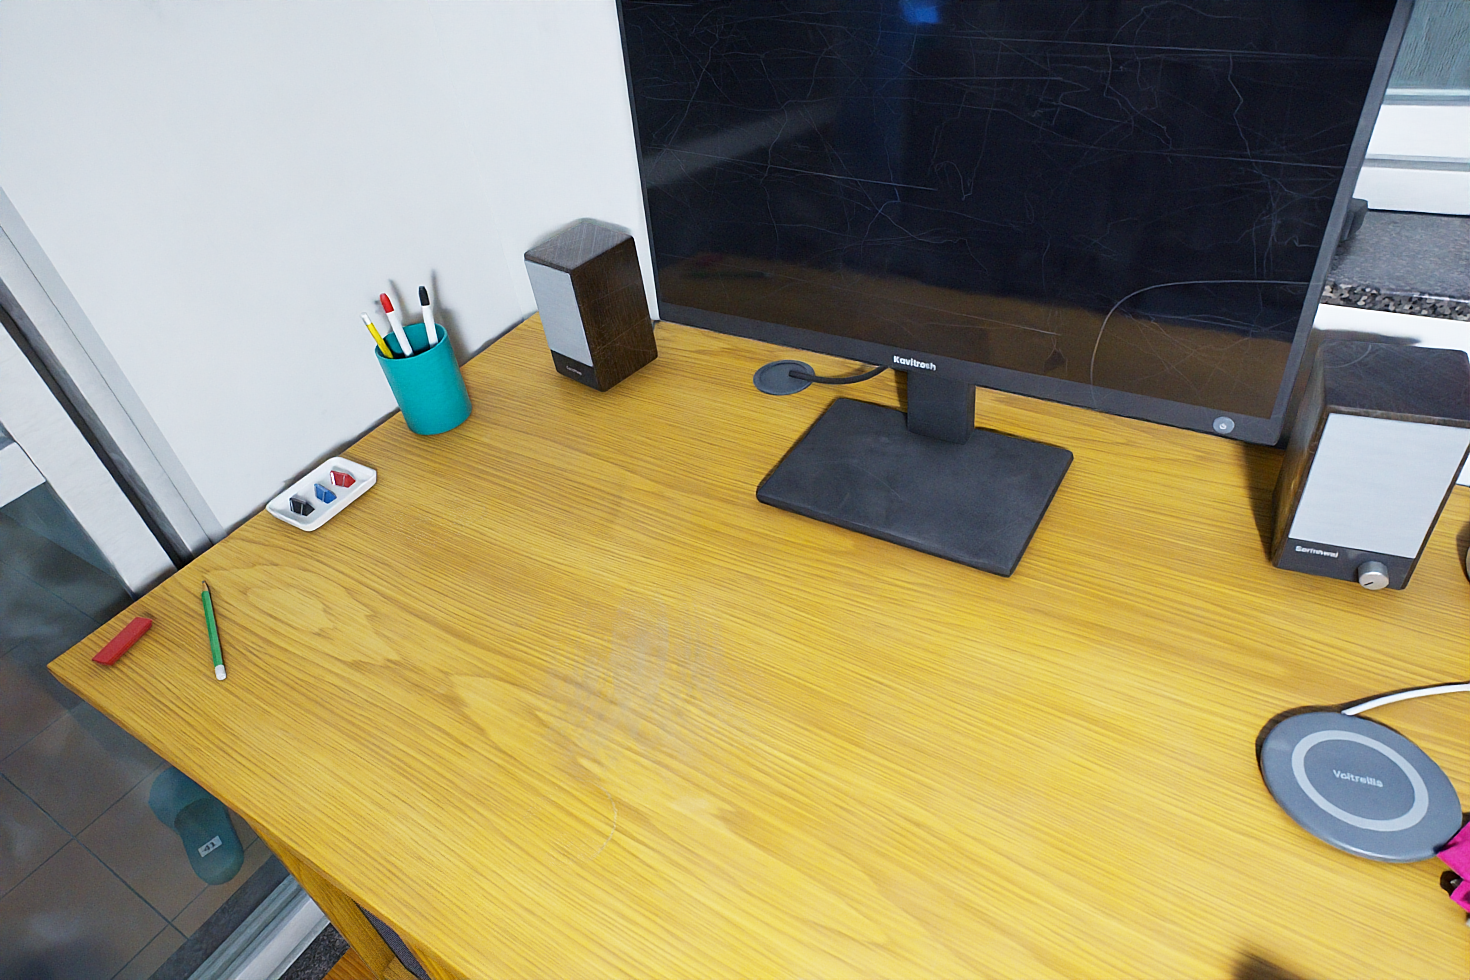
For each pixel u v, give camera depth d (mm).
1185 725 618
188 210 912
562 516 883
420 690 737
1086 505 795
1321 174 548
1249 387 633
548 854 610
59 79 800
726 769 641
